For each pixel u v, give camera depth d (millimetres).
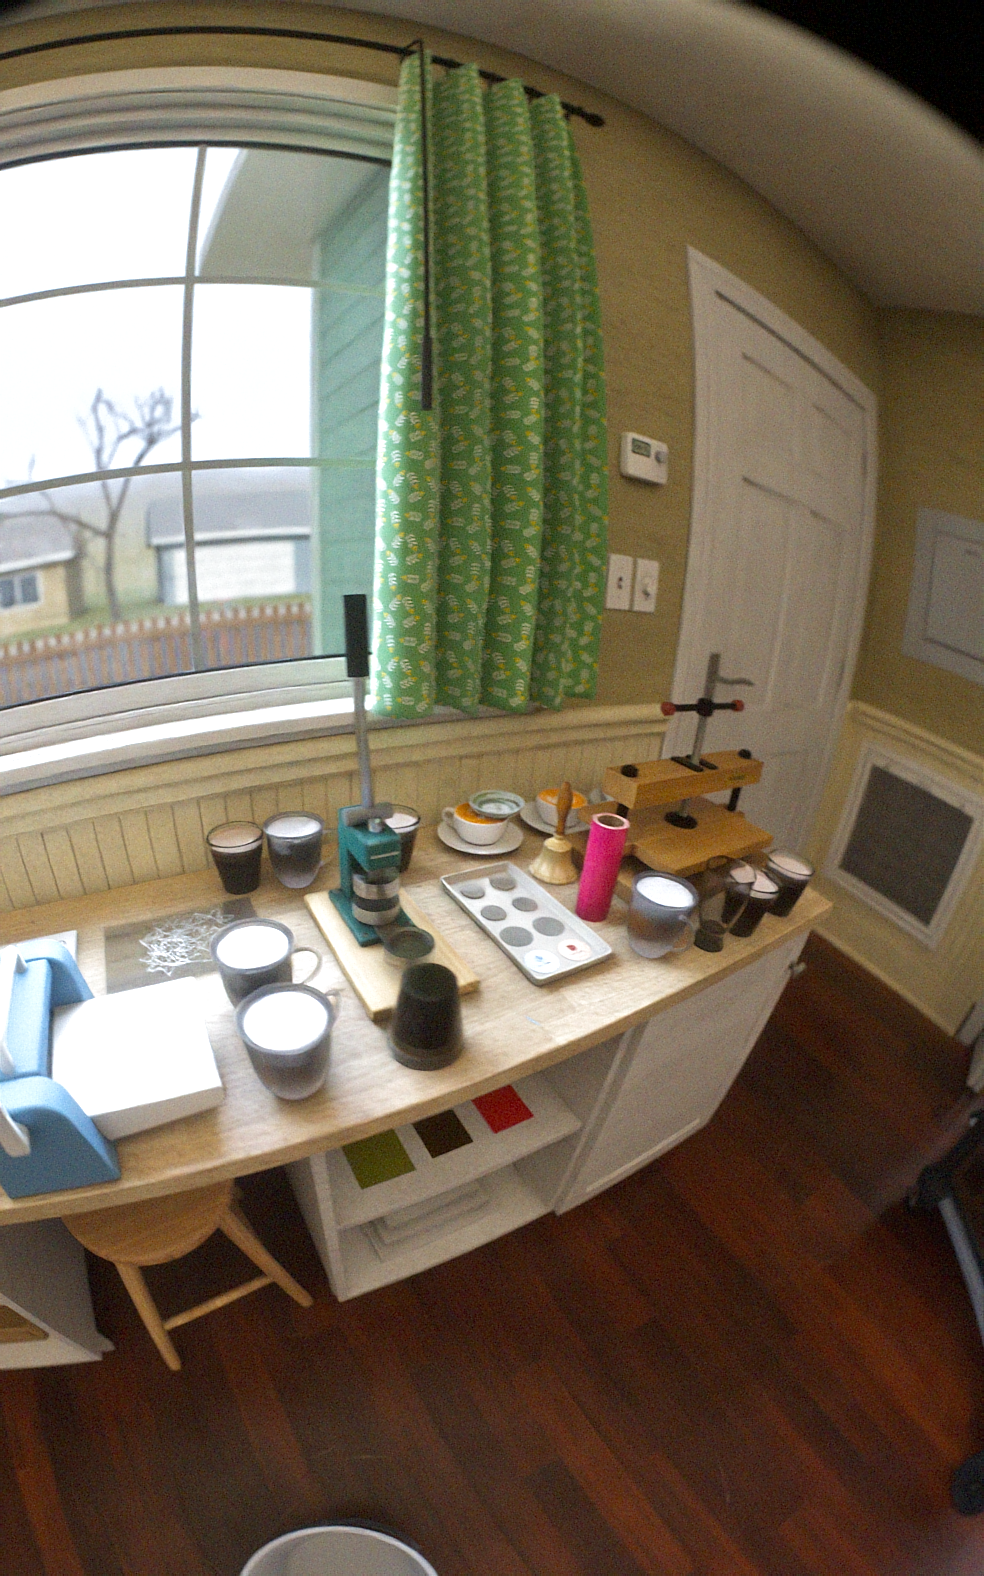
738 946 754
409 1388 793
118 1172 453
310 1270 1018
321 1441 692
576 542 769
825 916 849
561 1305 929
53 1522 428
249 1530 511
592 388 709
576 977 712
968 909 1333
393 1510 567
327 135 403
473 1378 806
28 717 790
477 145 360
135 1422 675
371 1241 981
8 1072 399
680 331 751
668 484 937
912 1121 1147
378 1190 788
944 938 1440
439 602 840
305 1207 909
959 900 1367
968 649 1142
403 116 321
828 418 999
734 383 854
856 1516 293
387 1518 552
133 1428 663
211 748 855
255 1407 744
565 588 819
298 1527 461
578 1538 477
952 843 1385
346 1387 794
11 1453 536
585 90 315
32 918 809
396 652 799
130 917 819
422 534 712
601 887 783
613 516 933
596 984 699
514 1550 475
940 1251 772
